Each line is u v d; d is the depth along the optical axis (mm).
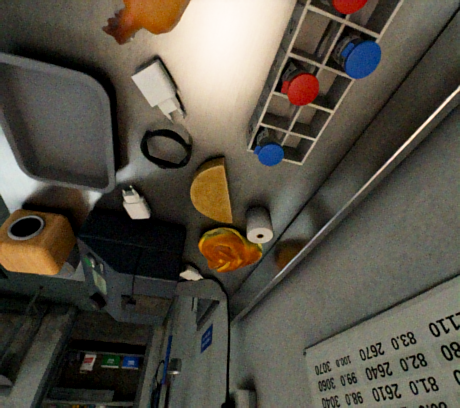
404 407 246
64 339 2876
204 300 1205
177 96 324
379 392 276
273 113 338
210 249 506
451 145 268
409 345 257
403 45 282
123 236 460
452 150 266
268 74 304
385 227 328
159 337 3197
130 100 327
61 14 259
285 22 266
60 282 2635
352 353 325
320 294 424
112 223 471
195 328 1385
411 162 312
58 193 451
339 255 402
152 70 279
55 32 270
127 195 432
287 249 504
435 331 237
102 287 496
